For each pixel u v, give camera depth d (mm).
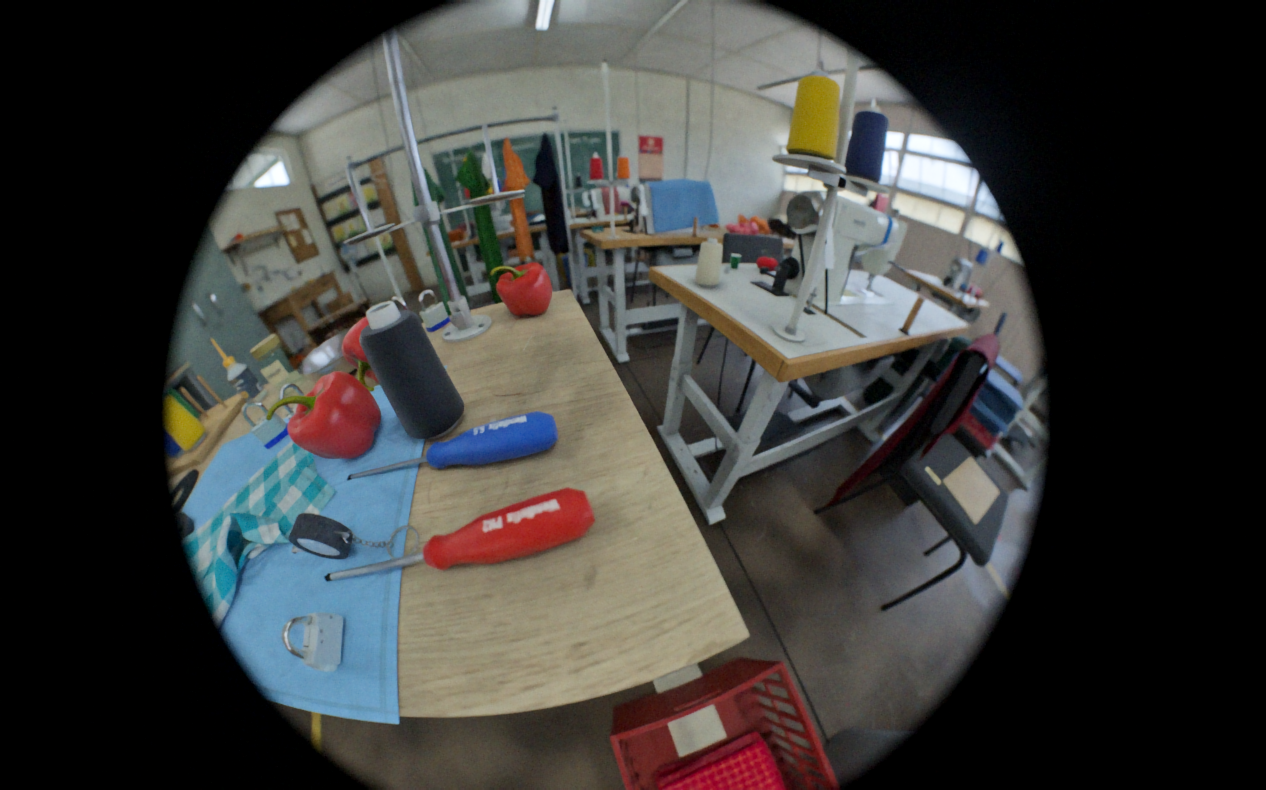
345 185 2216
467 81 1906
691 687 490
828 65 1235
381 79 1287
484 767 378
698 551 139
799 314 378
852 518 841
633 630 112
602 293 1723
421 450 202
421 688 86
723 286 596
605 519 158
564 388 251
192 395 758
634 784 289
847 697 419
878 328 456
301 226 1959
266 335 1397
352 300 2942
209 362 844
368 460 195
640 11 1055
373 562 132
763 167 3589
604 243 1116
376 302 3553
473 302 2788
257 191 1164
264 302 1494
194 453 181
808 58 1253
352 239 214
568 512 132
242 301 1108
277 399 292
